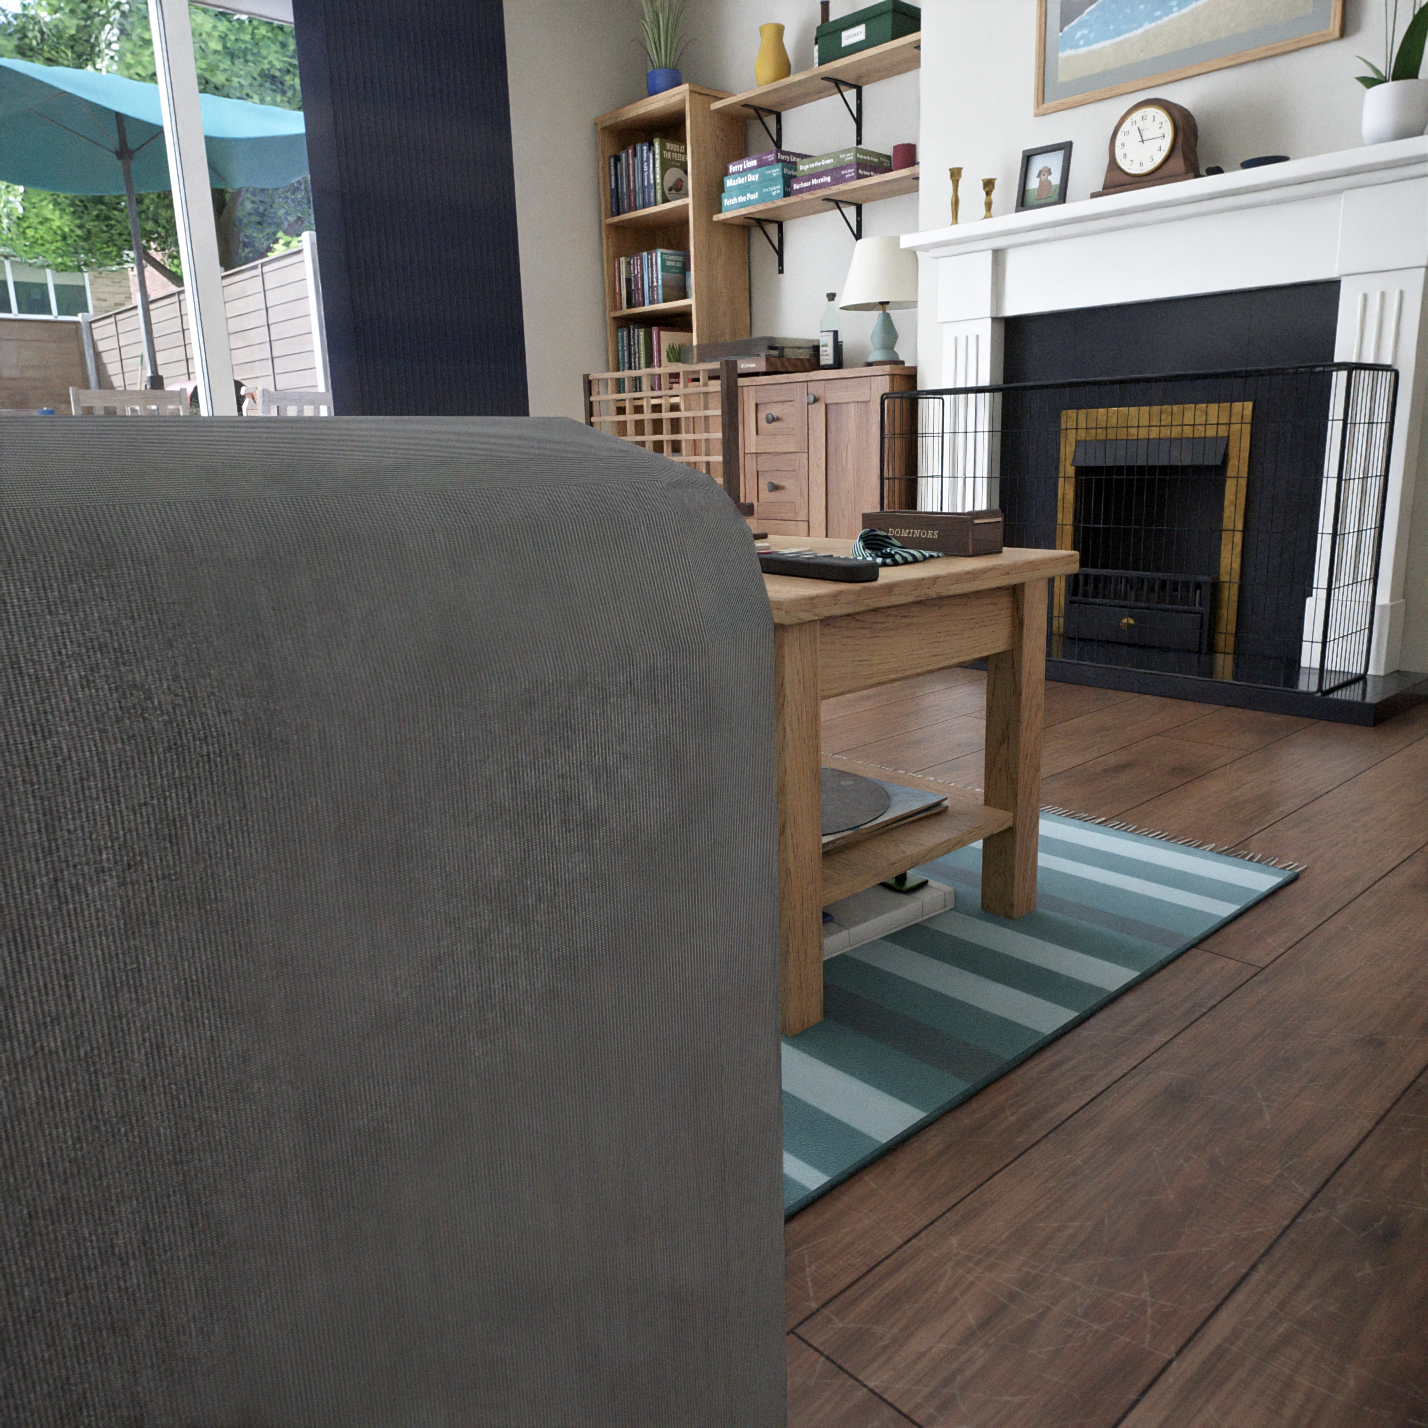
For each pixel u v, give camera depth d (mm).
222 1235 280
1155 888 1501
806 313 4108
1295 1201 896
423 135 3778
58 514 249
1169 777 1999
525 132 4164
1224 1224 873
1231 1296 800
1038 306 2983
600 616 334
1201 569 3001
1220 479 2924
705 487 382
